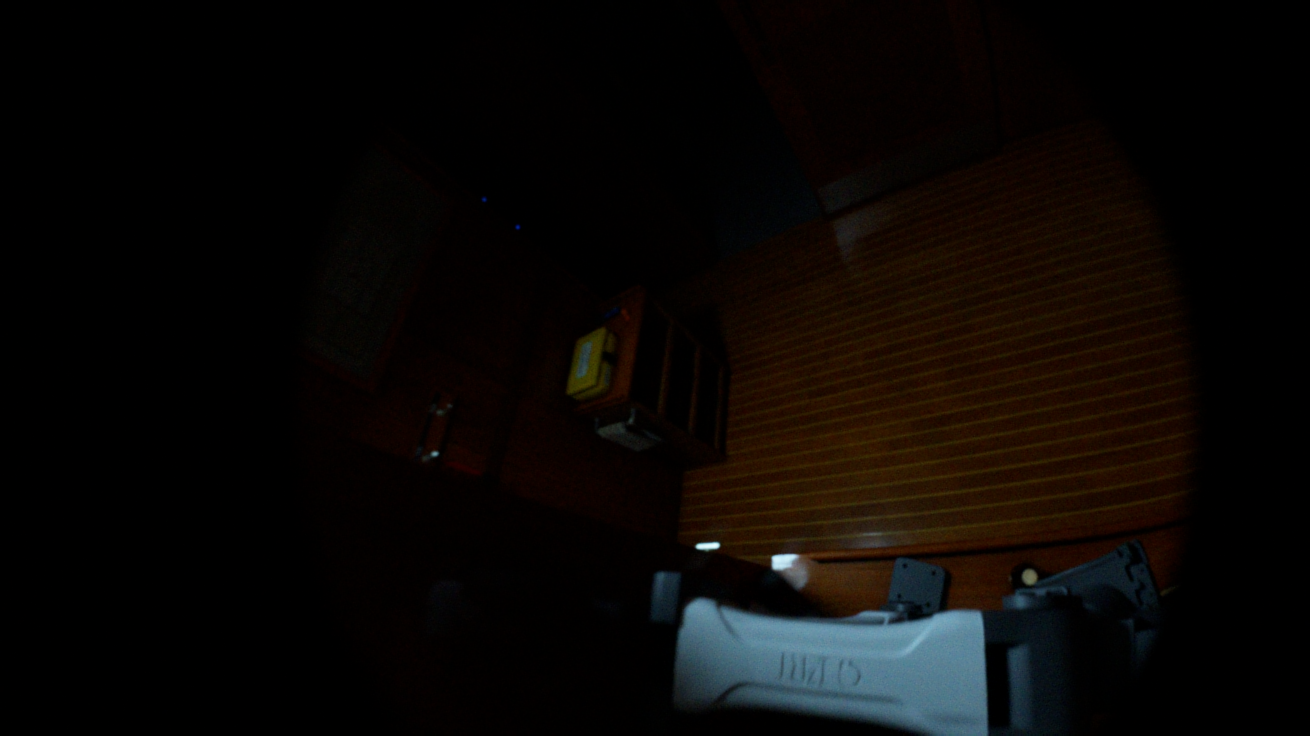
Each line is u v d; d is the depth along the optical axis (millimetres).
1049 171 1589
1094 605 255
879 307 1808
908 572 561
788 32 1412
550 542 345
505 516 313
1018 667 188
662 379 1640
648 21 3216
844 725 538
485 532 297
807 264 2130
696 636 247
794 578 655
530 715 295
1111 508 1113
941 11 1282
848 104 1639
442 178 1188
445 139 3621
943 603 533
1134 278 1274
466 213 1260
